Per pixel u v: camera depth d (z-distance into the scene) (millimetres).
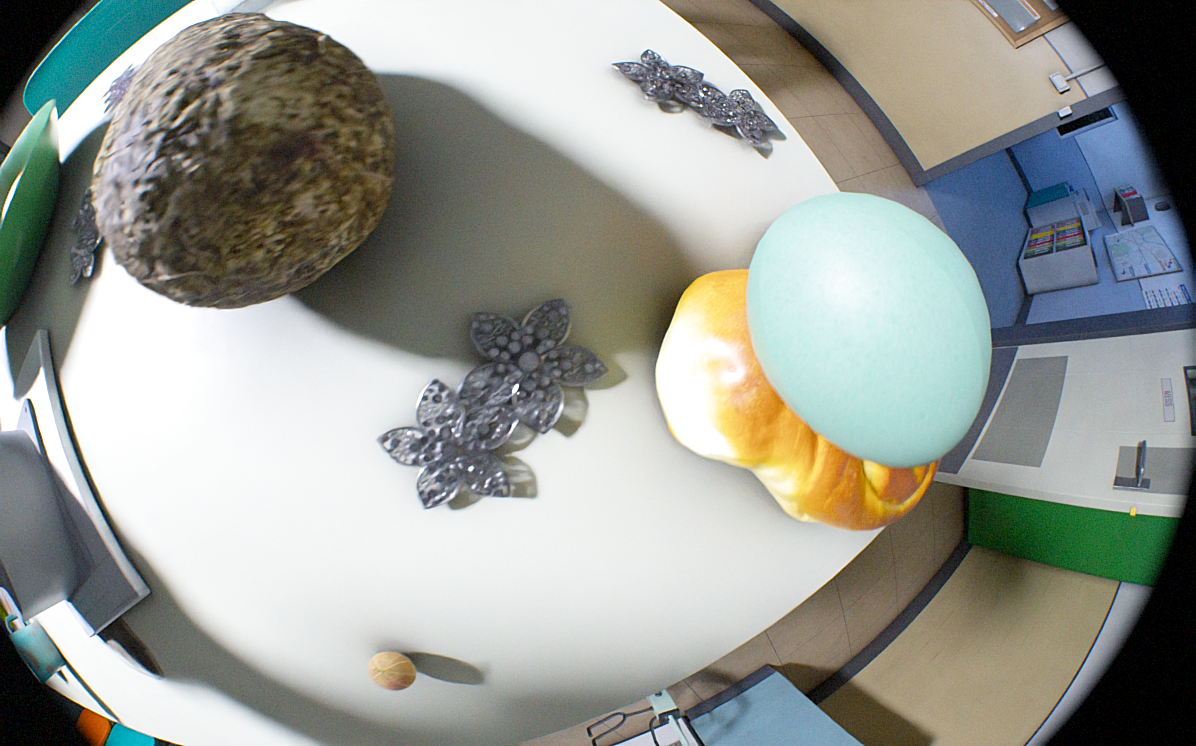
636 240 142
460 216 132
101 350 97
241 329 116
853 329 53
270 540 113
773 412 104
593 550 134
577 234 138
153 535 99
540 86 139
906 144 1104
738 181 152
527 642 128
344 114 63
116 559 82
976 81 529
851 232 53
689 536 141
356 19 125
